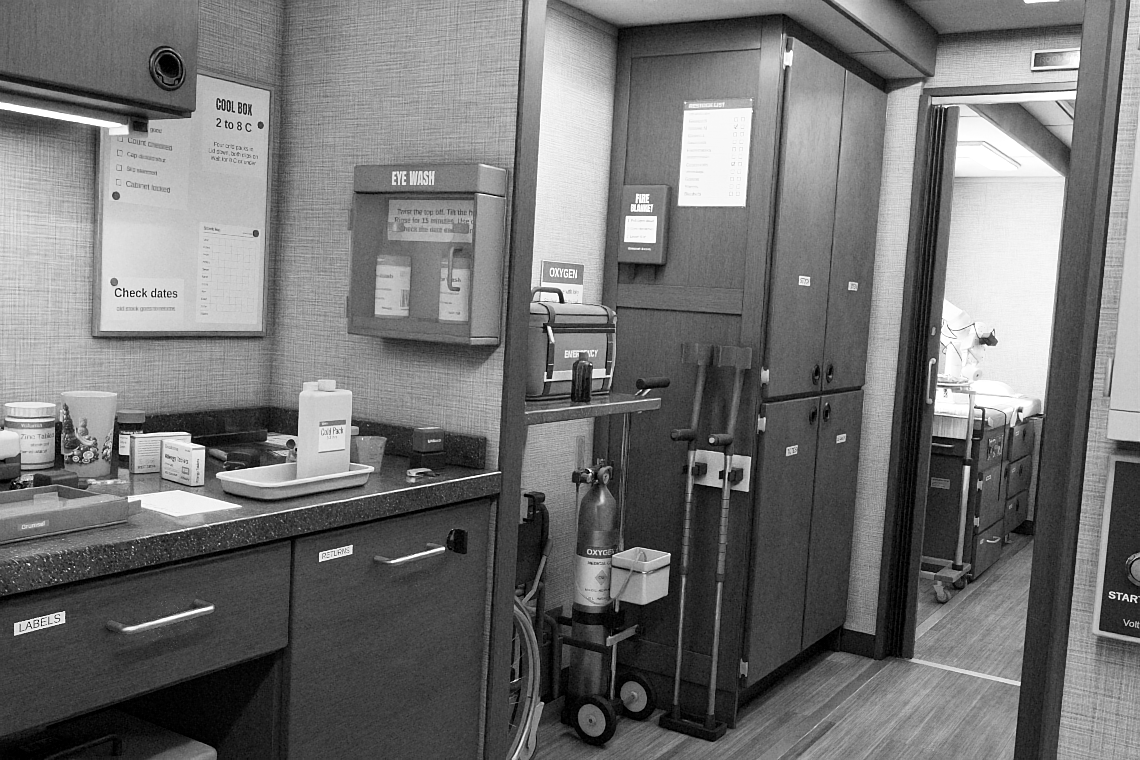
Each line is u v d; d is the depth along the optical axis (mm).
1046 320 6277
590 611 3138
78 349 1927
